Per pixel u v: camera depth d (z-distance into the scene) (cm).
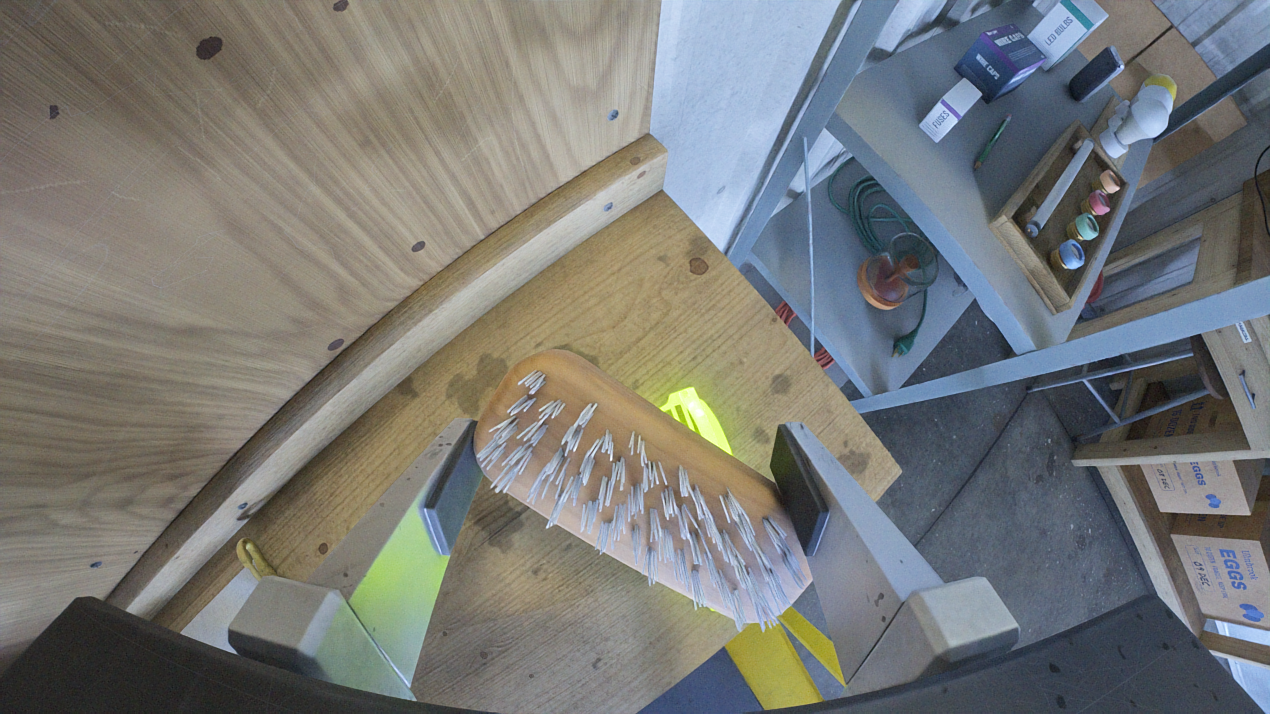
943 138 42.4
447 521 8.1
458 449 9.2
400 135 14.1
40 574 10.3
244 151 9.7
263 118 9.4
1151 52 66.0
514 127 18.3
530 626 23.7
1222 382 70.7
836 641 7.1
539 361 9.4
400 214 17.6
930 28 50.2
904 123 42.1
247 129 9.2
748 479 10.1
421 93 13.3
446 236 21.3
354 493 24.3
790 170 53.5
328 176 13.0
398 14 10.1
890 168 40.5
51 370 7.6
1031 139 44.8
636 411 9.7
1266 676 89.2
